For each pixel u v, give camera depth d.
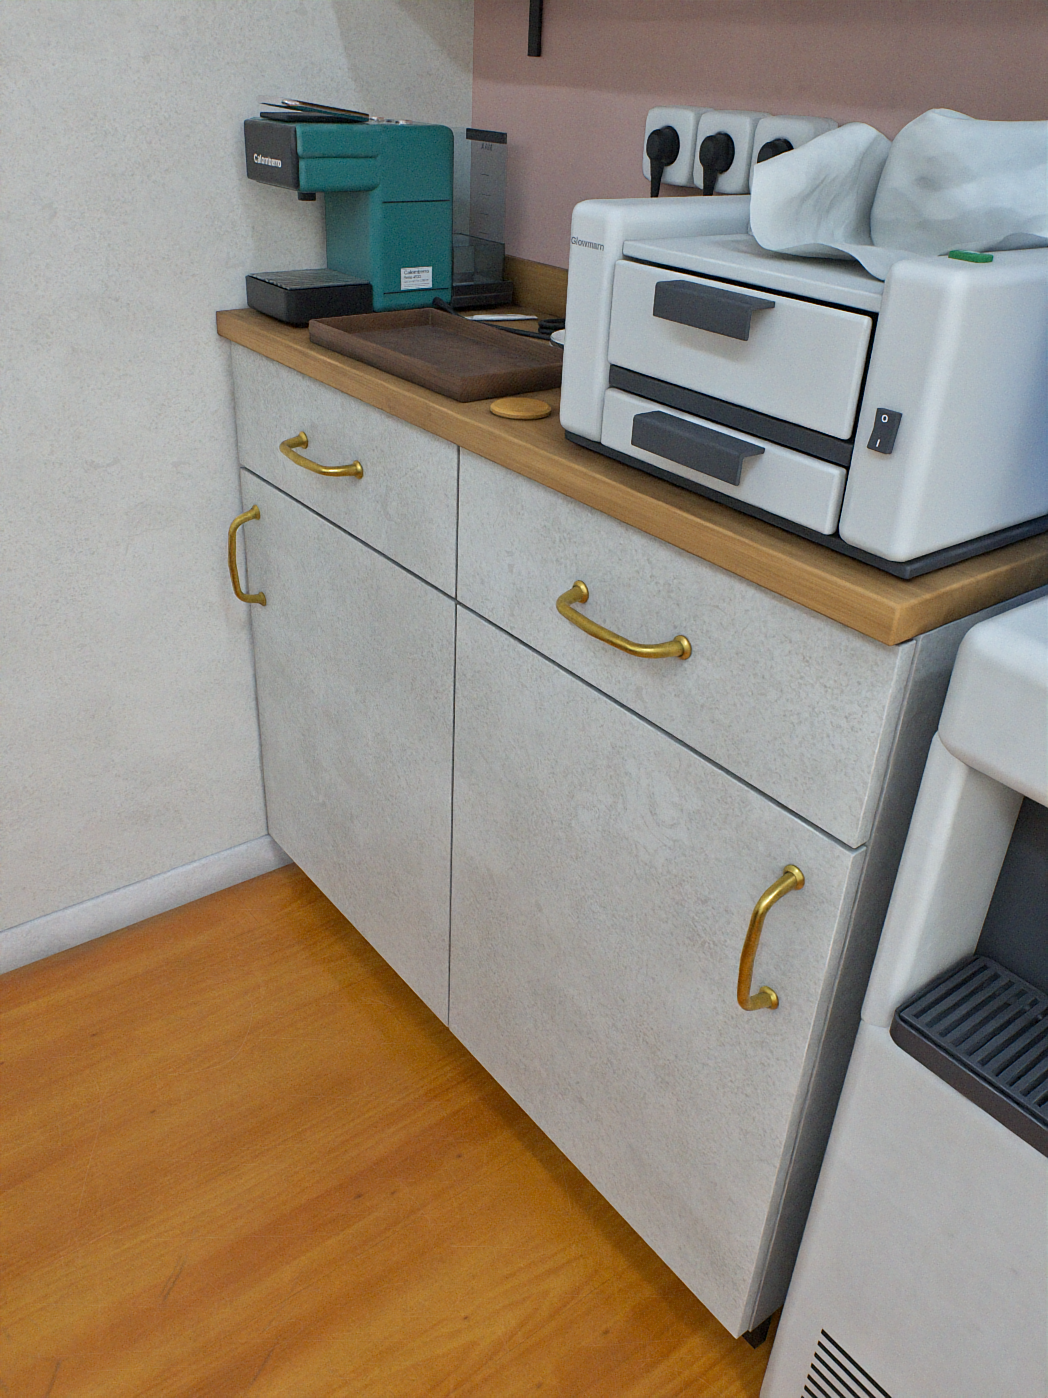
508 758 1.178
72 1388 1.135
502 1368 1.176
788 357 0.760
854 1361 0.986
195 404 1.470
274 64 1.352
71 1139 1.396
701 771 0.941
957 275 0.654
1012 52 0.954
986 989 0.852
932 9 0.999
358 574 1.335
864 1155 0.906
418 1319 1.218
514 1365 1.180
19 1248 1.265
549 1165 1.399
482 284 1.472
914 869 0.793
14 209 1.247
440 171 1.364
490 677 1.163
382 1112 1.457
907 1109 0.854
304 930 1.751
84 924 1.690
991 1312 0.840
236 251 1.419
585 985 1.177
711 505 0.870
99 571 1.484
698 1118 1.079
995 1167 0.800
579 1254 1.295
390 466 1.209
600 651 1.006
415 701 1.306
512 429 1.023
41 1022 1.560
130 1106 1.445
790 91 1.136
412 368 1.139
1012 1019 0.857
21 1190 1.330
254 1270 1.258
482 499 1.089
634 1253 1.300
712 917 0.981
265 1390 1.144
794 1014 0.930
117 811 1.653
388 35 1.423
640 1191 1.201
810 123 1.082
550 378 1.146
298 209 1.446
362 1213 1.328
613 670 0.998
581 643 1.025
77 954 1.680
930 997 0.841
